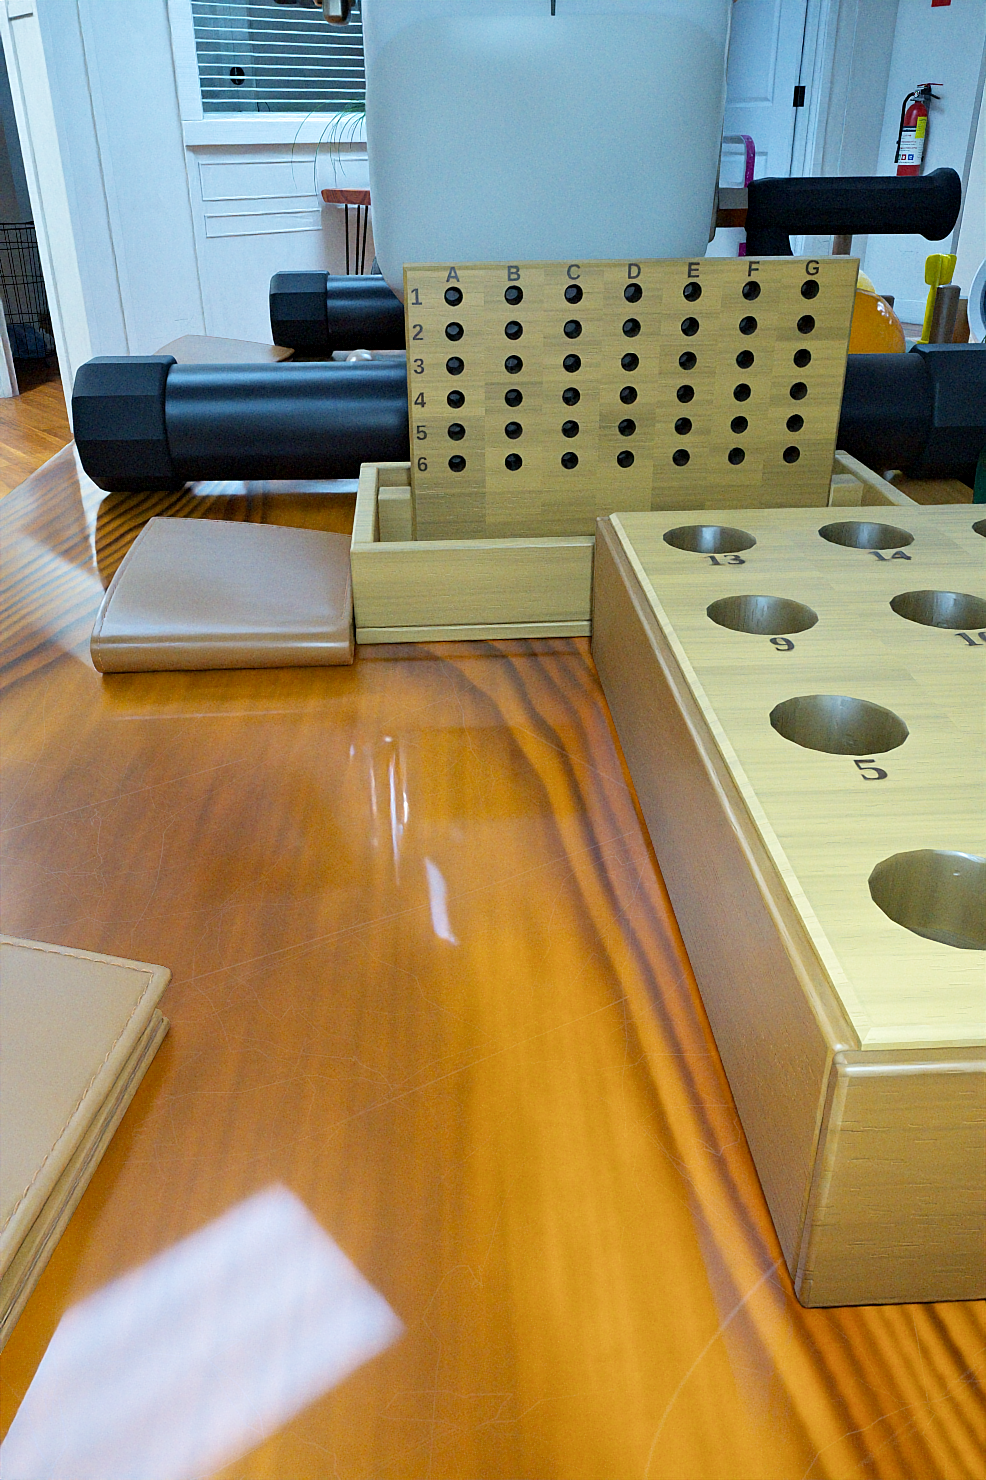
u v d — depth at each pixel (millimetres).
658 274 434
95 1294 186
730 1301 184
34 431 4098
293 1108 221
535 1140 213
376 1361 175
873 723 252
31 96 3524
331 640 391
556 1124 217
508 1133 215
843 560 333
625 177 547
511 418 455
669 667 275
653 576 323
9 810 320
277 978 255
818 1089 167
